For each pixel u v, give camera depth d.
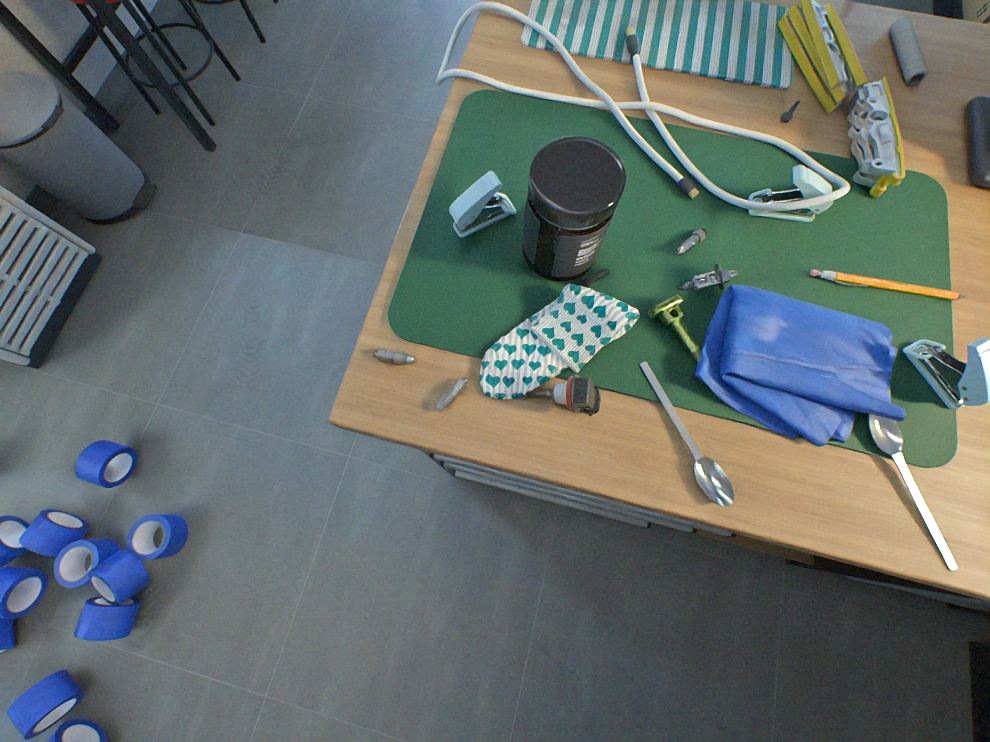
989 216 0.453
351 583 1.201
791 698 1.114
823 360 0.388
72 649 1.161
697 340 0.414
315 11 1.832
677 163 0.472
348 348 1.398
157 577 1.210
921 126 0.487
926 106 0.495
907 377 0.401
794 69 0.513
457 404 0.402
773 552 1.113
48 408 1.351
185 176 1.597
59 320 1.408
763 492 0.377
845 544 0.364
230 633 1.169
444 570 1.208
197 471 1.292
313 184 1.581
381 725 1.106
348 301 1.446
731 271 0.417
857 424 0.389
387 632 1.166
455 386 0.397
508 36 0.533
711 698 1.115
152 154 1.627
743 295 0.401
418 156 1.612
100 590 1.143
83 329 1.426
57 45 1.463
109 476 1.254
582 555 1.215
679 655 1.144
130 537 1.173
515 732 1.099
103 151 1.393
